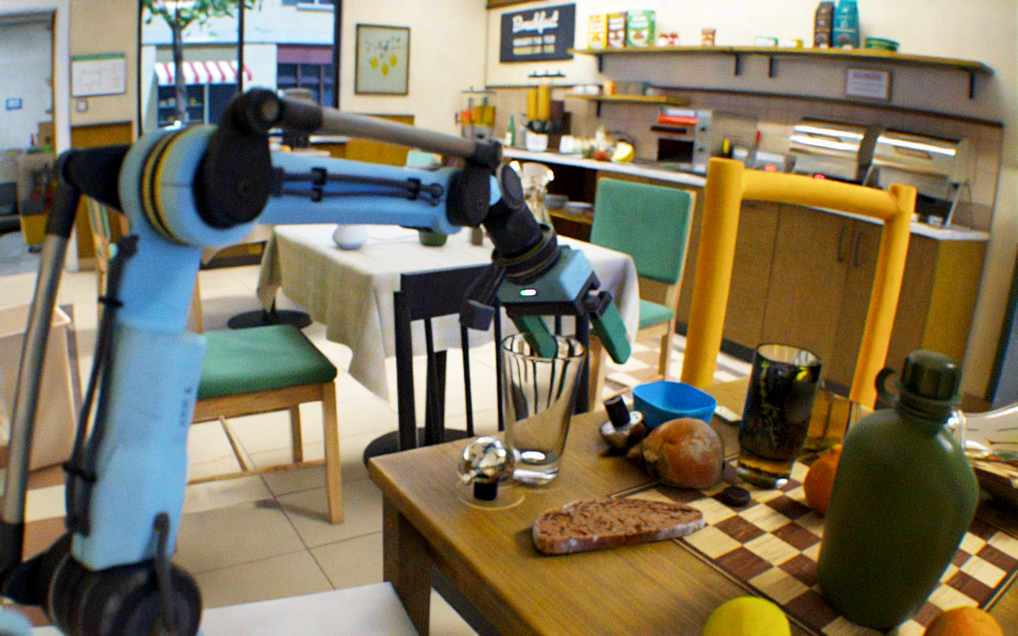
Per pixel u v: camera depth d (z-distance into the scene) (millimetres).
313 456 2417
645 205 2578
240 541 1913
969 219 2671
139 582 358
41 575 374
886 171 2771
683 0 4086
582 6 4930
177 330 402
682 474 750
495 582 603
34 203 5775
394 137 433
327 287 1929
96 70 4642
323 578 1780
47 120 7301
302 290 2116
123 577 356
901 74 2928
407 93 5906
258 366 1838
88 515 362
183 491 387
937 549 459
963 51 2583
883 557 492
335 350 3471
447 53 5969
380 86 5783
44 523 1907
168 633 367
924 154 2556
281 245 2236
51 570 372
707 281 1509
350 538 1962
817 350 3055
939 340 2677
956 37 2593
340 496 1997
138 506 362
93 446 356
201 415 1754
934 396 461
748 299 3380
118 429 358
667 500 739
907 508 470
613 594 587
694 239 3632
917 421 475
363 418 2730
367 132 410
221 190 346
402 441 1154
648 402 880
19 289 4600
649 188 2563
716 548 651
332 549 1905
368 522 2042
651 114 4559
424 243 2024
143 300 380
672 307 2563
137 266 371
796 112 3556
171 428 373
